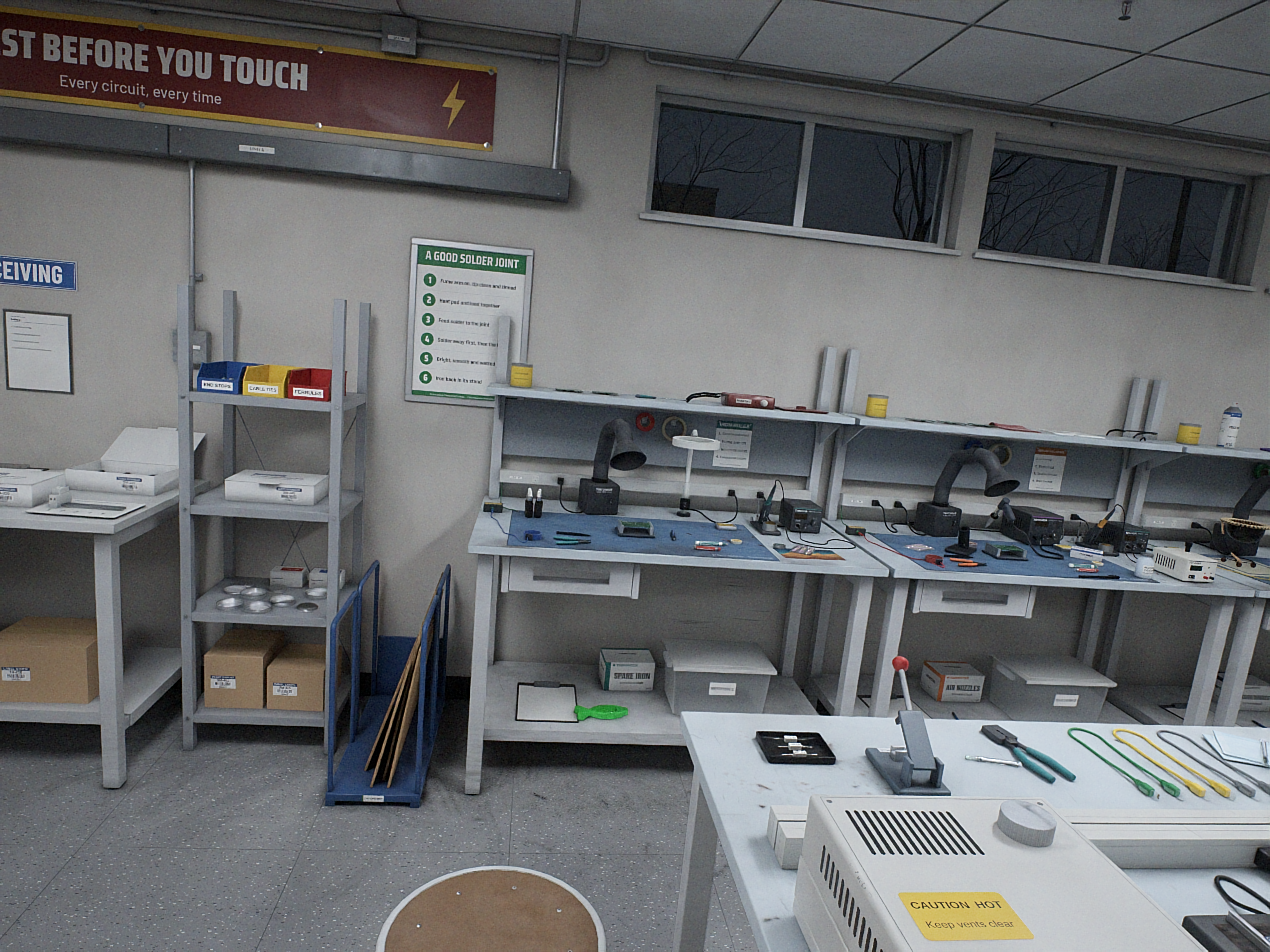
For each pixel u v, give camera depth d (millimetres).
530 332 3160
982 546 3161
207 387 2620
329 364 3095
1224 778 1441
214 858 2292
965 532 3000
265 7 2832
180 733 2933
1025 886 817
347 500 2938
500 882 1353
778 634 3535
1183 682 3833
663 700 3136
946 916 761
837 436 3344
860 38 2675
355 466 3080
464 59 2941
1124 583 2811
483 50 2911
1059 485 3501
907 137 3299
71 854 2247
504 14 2760
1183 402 3546
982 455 3056
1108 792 1356
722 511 3372
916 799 964
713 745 1396
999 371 3417
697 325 3230
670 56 3021
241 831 2422
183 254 2958
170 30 2807
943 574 2722
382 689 3290
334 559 2755
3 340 2942
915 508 3389
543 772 2912
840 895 847
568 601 3393
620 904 2269
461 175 2921
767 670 3002
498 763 2943
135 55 2809
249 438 3113
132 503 2581
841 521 3397
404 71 2918
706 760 1343
